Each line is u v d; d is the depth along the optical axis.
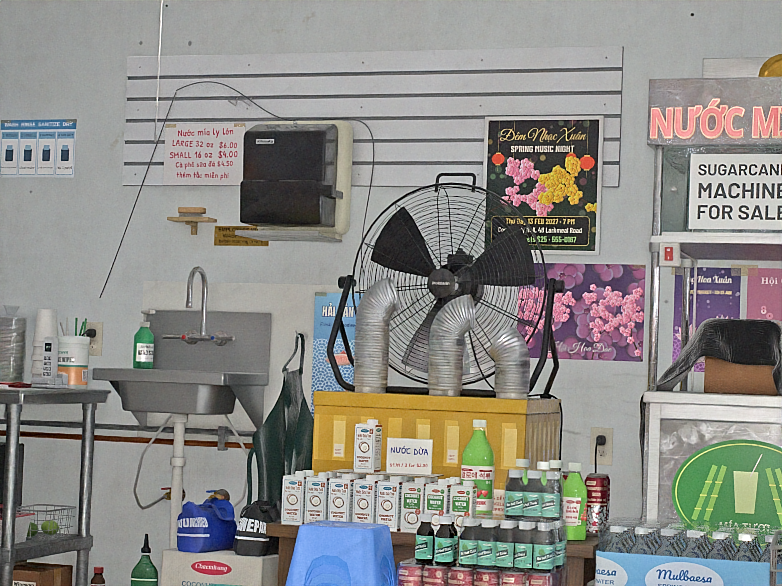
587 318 5.313
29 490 5.867
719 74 4.892
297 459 5.423
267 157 5.409
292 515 4.772
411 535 4.649
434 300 5.312
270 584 4.936
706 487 4.494
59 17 5.930
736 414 4.493
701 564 4.191
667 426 4.533
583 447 5.297
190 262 5.731
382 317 5.020
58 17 5.931
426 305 5.317
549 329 5.040
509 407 4.849
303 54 5.627
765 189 4.506
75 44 5.905
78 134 5.883
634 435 5.251
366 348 5.012
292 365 5.597
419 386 5.467
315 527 4.315
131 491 5.751
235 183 5.674
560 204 5.324
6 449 5.240
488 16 5.463
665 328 5.240
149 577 5.476
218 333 5.665
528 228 5.351
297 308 5.602
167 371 5.315
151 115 5.782
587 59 5.339
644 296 5.263
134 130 5.799
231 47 5.727
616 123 5.300
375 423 4.813
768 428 4.454
